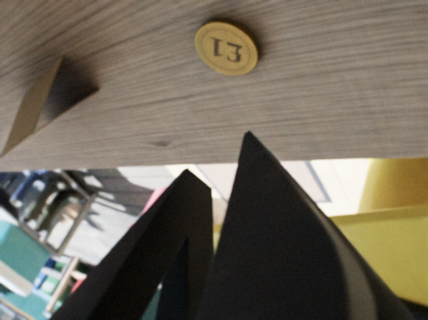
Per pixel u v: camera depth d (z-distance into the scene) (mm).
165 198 96
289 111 159
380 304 64
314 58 135
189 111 184
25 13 172
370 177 524
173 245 92
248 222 60
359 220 286
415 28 109
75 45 178
